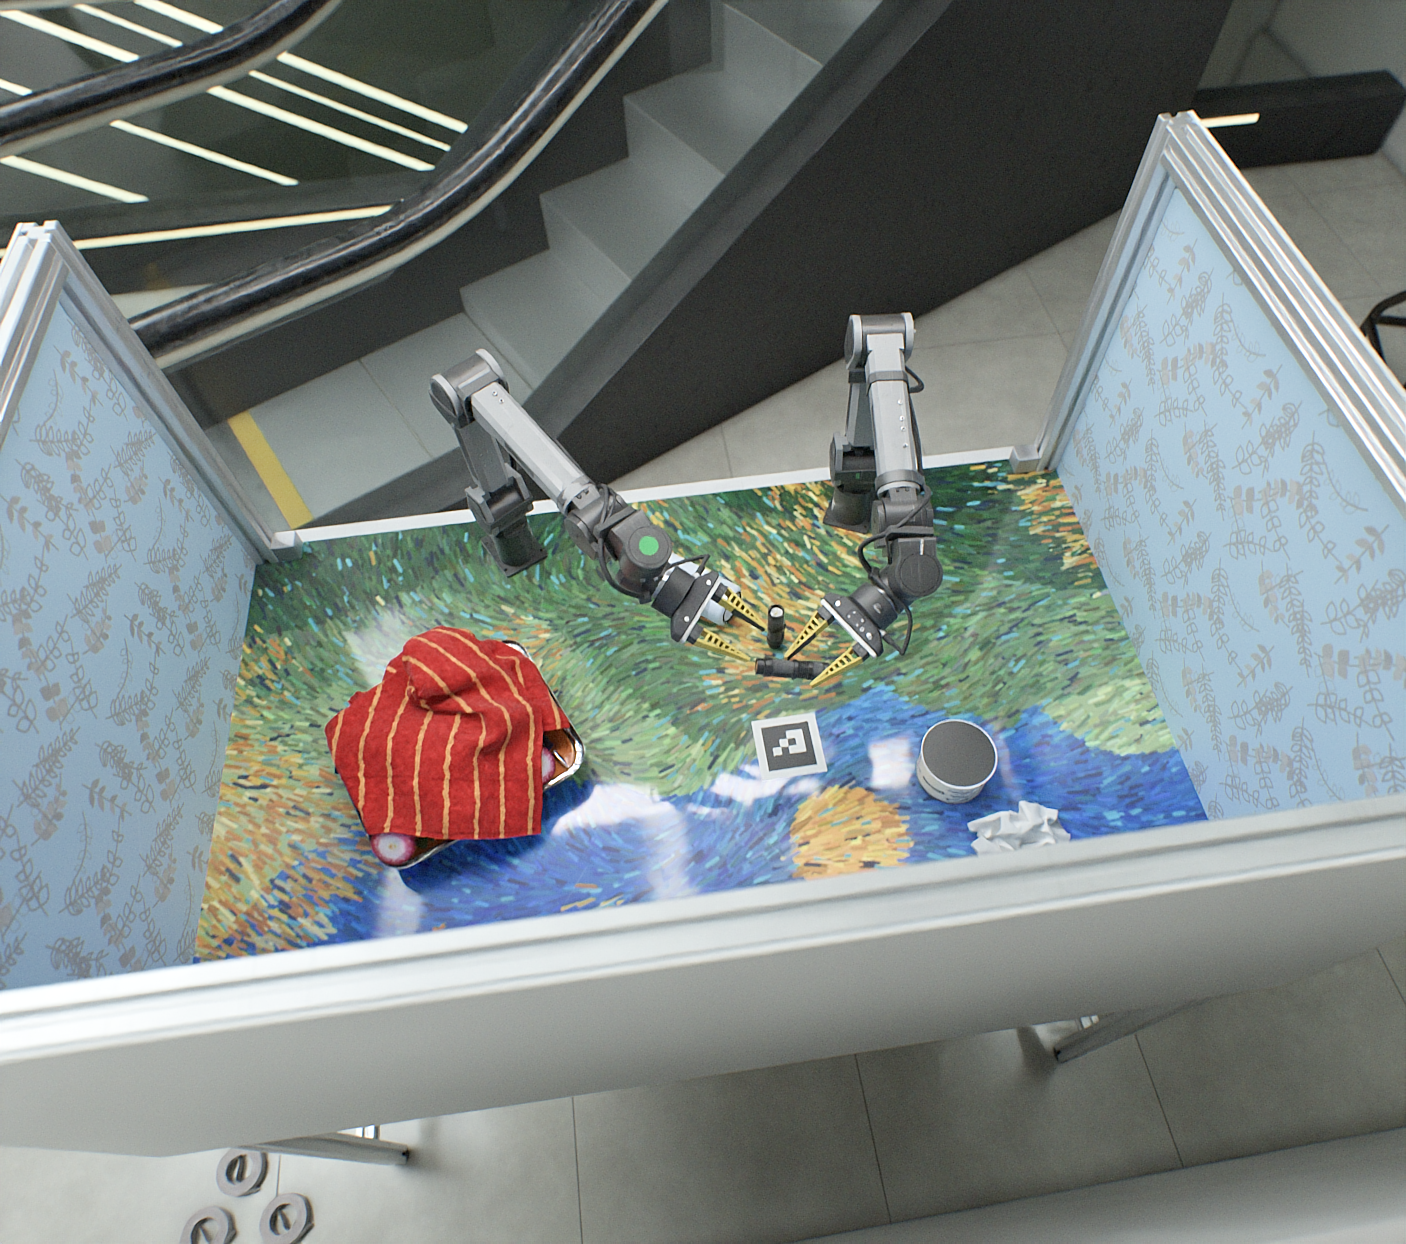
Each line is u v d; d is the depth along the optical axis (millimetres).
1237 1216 812
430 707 1291
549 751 1354
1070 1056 1850
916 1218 1788
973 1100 1896
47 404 1087
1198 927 773
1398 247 3336
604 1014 733
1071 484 1629
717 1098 1907
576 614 1534
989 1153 1844
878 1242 1326
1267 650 1147
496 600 1552
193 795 1303
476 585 1569
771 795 1359
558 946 640
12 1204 1827
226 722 1426
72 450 1124
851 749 1396
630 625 1521
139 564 1239
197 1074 719
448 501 2461
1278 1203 856
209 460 1393
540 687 1366
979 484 1667
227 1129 994
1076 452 1595
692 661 1482
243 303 1802
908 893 655
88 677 1100
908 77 2362
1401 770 955
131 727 1175
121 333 1193
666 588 1161
